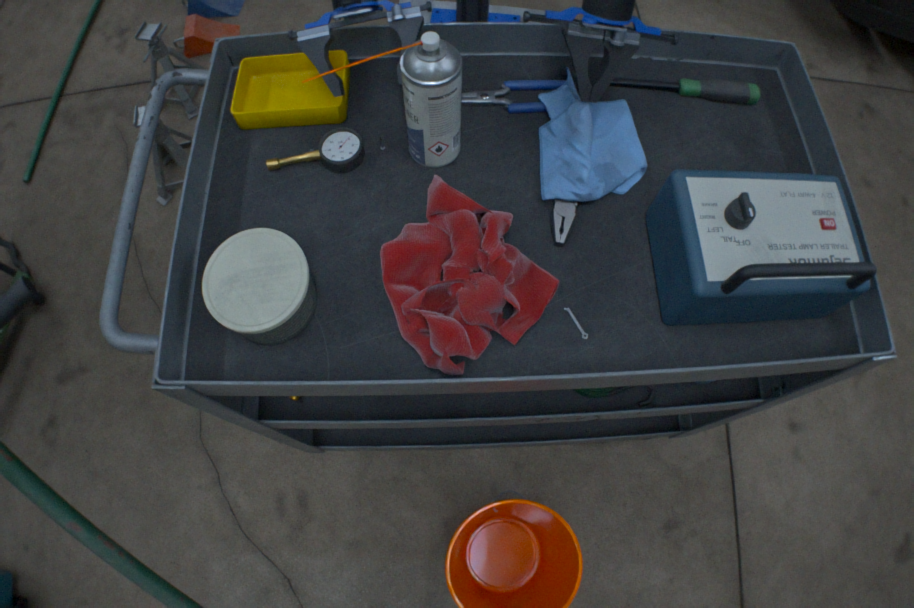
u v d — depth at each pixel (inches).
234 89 30.40
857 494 52.06
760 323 25.80
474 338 24.73
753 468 53.43
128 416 54.64
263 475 53.03
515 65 31.01
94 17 75.62
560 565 44.80
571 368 25.02
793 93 30.34
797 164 29.11
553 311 25.94
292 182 28.20
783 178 23.78
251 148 28.95
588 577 49.95
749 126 29.92
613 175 27.73
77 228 62.36
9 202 63.78
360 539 51.12
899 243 62.86
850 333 25.63
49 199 63.85
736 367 22.74
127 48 72.77
